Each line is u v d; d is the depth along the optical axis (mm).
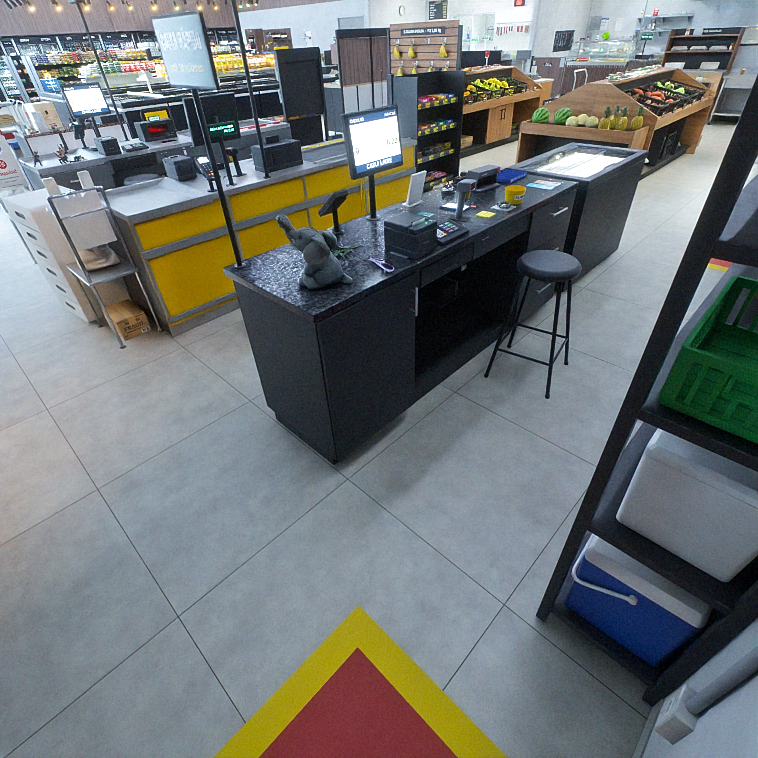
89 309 3288
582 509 1153
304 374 1846
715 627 1036
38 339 3210
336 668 1464
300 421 2135
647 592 1180
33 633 1591
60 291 3369
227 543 1845
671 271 3665
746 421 802
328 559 1771
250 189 3063
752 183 898
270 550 1812
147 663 1499
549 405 2435
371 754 1286
